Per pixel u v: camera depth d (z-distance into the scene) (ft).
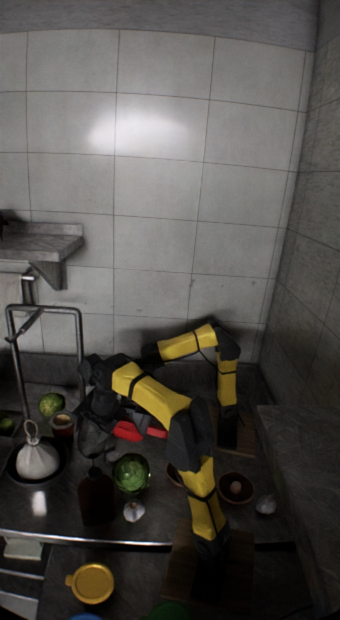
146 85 2.979
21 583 3.390
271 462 1.244
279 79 2.965
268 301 3.969
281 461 1.179
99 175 3.327
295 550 2.387
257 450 3.472
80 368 2.527
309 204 3.023
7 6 2.552
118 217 3.512
